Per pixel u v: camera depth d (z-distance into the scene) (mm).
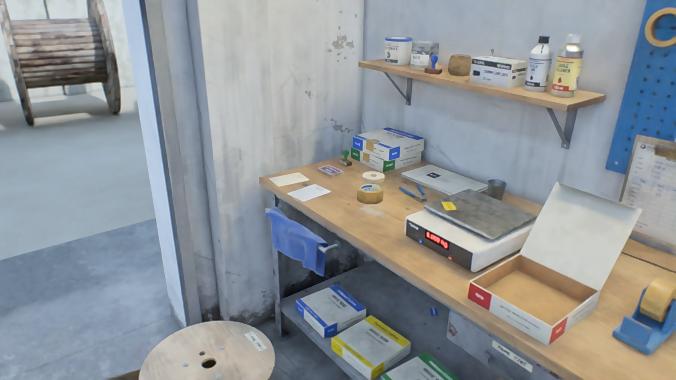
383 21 2348
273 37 2182
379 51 2420
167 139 1951
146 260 3107
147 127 2106
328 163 2304
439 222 1572
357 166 2270
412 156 2275
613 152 1616
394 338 2071
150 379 1767
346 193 1986
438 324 2248
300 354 2344
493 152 2021
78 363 2279
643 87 1498
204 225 2283
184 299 2342
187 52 1971
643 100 1506
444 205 1634
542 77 1614
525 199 1944
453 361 2032
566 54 1517
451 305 1354
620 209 1313
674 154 1421
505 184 1879
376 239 1639
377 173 2137
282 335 2458
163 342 1946
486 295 1280
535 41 1760
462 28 1997
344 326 2208
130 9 1900
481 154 2073
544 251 1406
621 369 1101
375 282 2554
